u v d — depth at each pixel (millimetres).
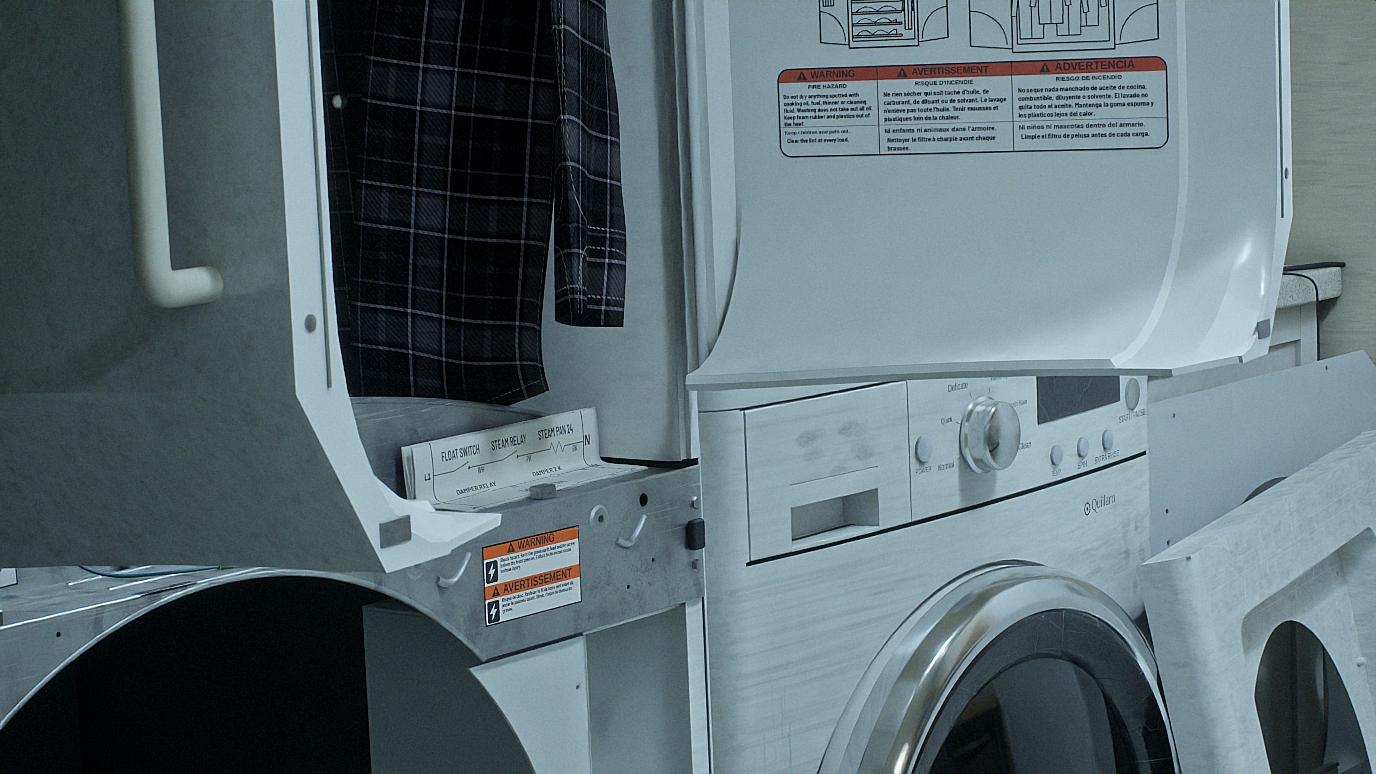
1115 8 2136
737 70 2239
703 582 2326
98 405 1416
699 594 2322
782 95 2229
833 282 2210
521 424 2255
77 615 1839
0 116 1426
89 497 1463
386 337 2259
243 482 1406
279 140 1333
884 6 2193
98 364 1407
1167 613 2758
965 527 2599
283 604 2609
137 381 1394
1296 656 3753
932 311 2163
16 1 1410
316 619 2587
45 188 1414
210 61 1347
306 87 1347
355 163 2355
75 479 1459
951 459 2578
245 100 1339
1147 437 2878
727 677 2385
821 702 2459
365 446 2143
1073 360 2038
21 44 1411
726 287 2252
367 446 2145
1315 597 3213
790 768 2436
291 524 1412
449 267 2233
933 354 2115
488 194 2209
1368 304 3737
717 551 2373
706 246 2246
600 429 2337
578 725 2230
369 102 2232
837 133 2219
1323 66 3735
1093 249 2144
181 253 1369
